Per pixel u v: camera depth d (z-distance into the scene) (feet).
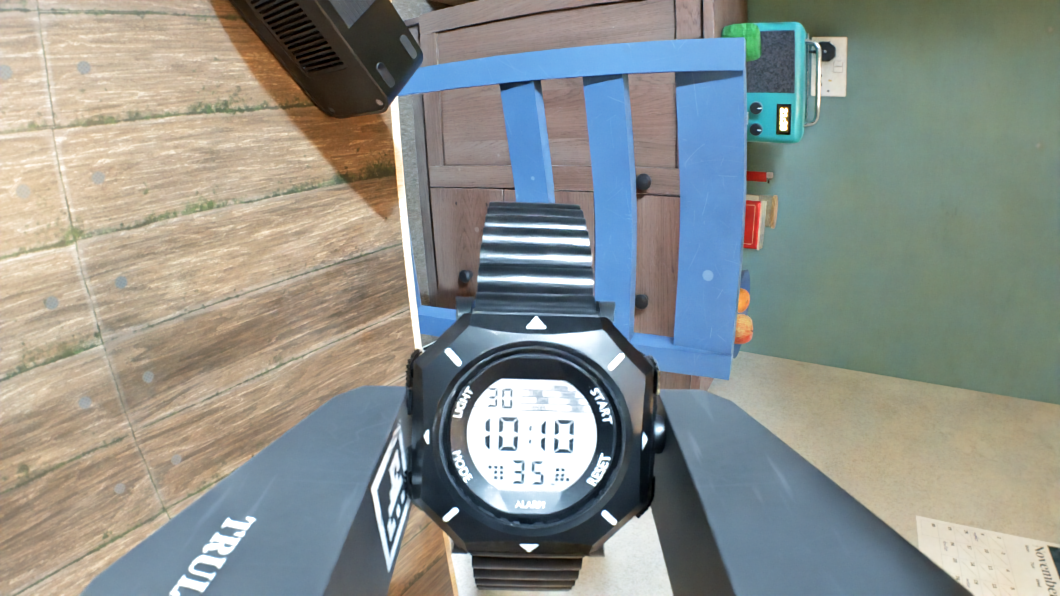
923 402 3.604
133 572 0.186
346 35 0.785
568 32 3.452
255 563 0.200
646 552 2.518
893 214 3.709
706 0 2.849
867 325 4.064
